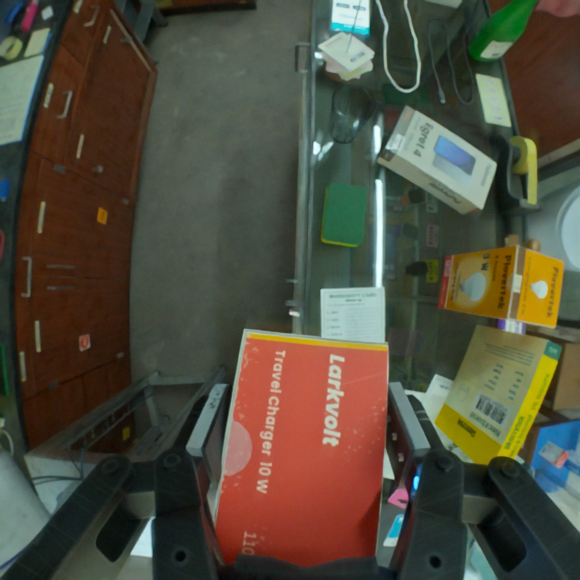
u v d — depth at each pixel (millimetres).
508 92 412
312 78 412
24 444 587
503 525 55
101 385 1021
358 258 414
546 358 265
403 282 414
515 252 256
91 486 57
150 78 1244
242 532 76
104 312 1066
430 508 51
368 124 413
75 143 815
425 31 411
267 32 1335
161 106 1339
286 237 1343
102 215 1012
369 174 413
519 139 356
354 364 104
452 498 52
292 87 1338
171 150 1341
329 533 75
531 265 254
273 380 102
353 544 73
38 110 597
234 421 95
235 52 1337
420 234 414
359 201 389
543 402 989
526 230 414
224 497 82
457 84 412
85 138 863
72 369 848
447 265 404
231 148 1341
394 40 412
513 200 371
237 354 1347
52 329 758
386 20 411
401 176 413
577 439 767
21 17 568
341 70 381
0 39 556
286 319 1346
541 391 265
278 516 79
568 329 977
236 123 1340
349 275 414
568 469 768
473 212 414
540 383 265
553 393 792
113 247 1117
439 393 415
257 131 1340
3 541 271
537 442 767
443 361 415
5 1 525
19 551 280
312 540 75
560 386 776
